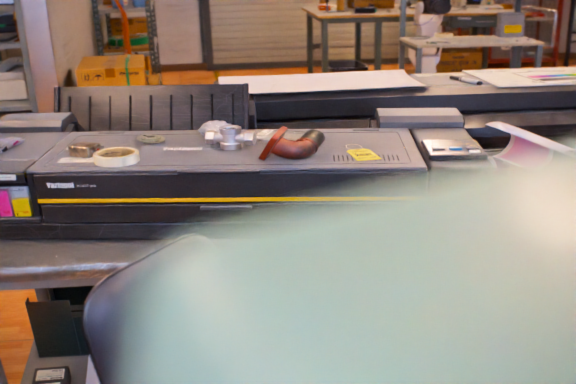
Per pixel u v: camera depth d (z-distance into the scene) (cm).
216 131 168.1
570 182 13.9
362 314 9.2
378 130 181.5
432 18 499.6
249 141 165.5
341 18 534.2
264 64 739.5
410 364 8.1
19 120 186.7
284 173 154.0
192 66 735.2
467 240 11.4
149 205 157.7
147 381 10.7
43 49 375.0
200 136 178.8
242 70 733.3
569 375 7.8
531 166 14.9
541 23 760.3
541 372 7.9
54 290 227.9
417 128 183.1
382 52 750.0
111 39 577.7
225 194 156.4
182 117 204.1
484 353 8.3
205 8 704.5
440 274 10.3
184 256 11.3
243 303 9.7
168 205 157.7
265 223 12.3
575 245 11.1
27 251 158.5
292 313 9.3
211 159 160.4
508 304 9.4
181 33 719.3
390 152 163.5
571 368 8.0
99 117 204.6
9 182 155.9
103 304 111.0
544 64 751.0
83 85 399.7
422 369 8.0
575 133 243.2
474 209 12.7
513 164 15.1
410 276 10.2
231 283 10.3
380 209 12.7
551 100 236.7
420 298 9.6
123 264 152.5
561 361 8.1
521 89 234.8
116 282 113.8
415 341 8.6
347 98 227.7
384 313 9.3
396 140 172.8
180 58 730.7
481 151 158.5
